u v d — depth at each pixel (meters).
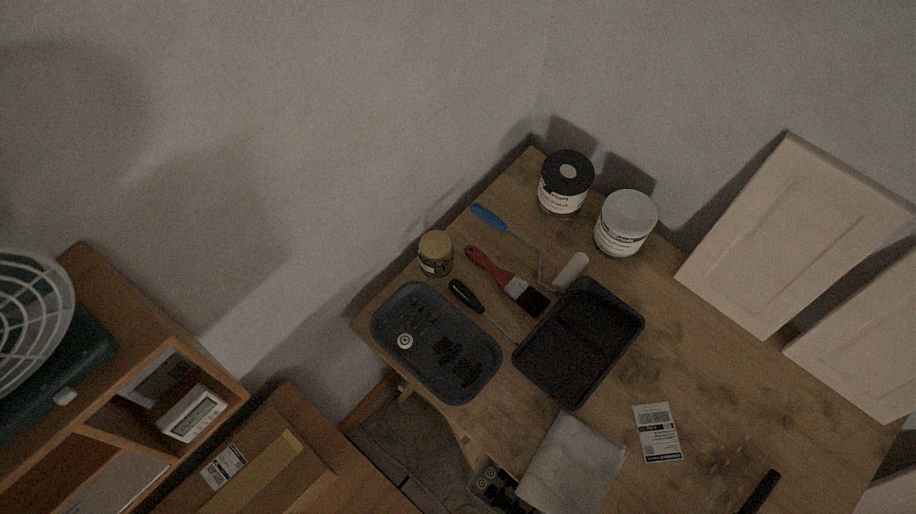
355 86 0.883
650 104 1.225
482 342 1.321
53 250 0.655
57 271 0.529
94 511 0.830
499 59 1.187
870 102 0.920
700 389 1.285
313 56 0.777
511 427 1.250
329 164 0.956
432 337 1.328
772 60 0.980
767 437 1.244
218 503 1.065
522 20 1.160
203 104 0.688
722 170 1.215
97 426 0.669
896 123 0.916
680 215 1.399
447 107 1.143
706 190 1.285
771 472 1.196
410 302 1.363
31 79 0.527
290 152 0.862
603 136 1.392
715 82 1.083
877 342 1.149
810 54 0.932
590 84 1.304
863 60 0.885
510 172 1.515
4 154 0.550
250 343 1.122
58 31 0.520
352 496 1.174
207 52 0.648
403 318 1.347
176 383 0.906
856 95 0.927
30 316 0.580
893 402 1.202
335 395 1.690
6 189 0.572
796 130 1.039
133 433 0.768
